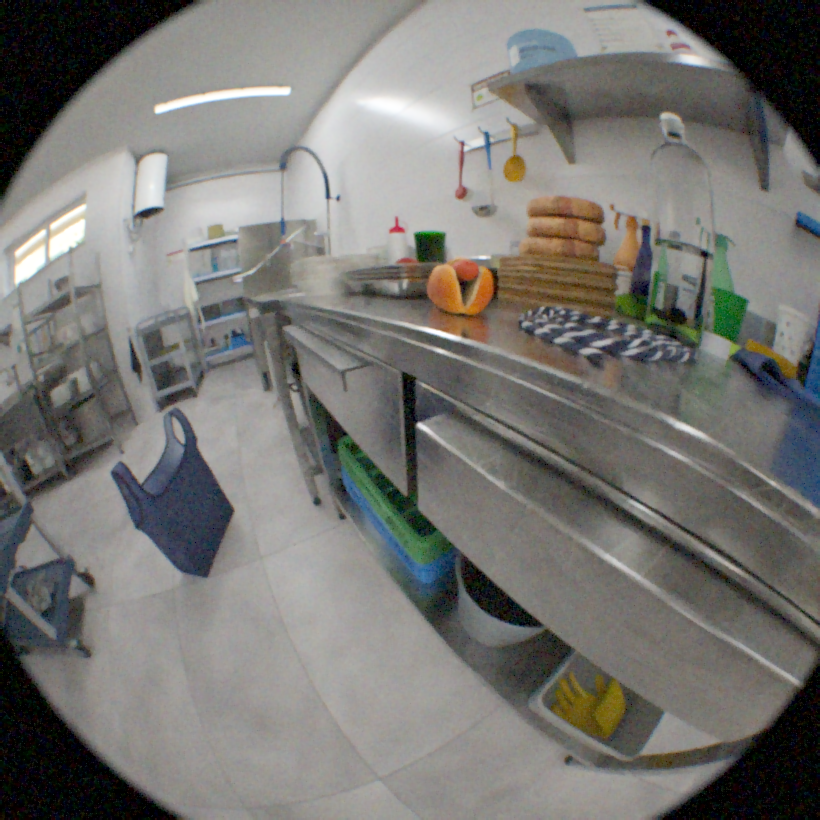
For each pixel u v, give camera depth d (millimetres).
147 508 554
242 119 1167
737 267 253
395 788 208
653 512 87
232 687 405
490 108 534
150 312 2001
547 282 283
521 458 133
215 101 718
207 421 1816
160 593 604
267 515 1073
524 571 169
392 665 573
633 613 67
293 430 946
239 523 1012
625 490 94
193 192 1967
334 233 1833
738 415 71
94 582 455
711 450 58
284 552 914
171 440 825
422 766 279
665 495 77
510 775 221
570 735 225
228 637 558
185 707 262
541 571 154
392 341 216
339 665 559
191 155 1362
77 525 661
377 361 259
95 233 798
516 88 301
